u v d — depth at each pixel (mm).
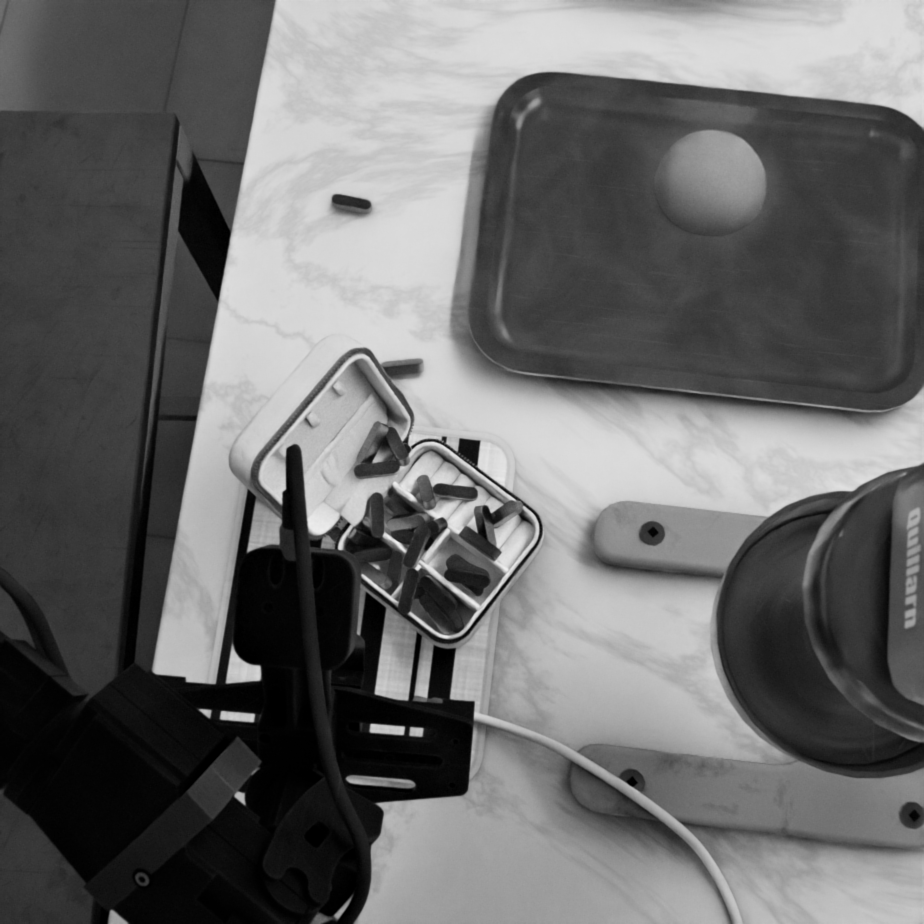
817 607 403
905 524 371
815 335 775
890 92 823
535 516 721
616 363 767
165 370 1753
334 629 465
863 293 782
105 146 879
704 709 721
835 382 765
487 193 784
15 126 885
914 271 768
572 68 831
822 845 700
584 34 838
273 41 841
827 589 401
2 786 436
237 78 1873
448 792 536
